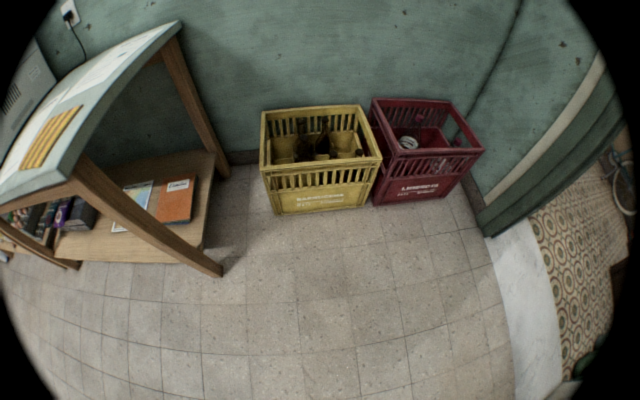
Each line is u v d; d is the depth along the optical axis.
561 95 0.389
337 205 0.975
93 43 0.410
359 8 0.525
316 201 0.920
